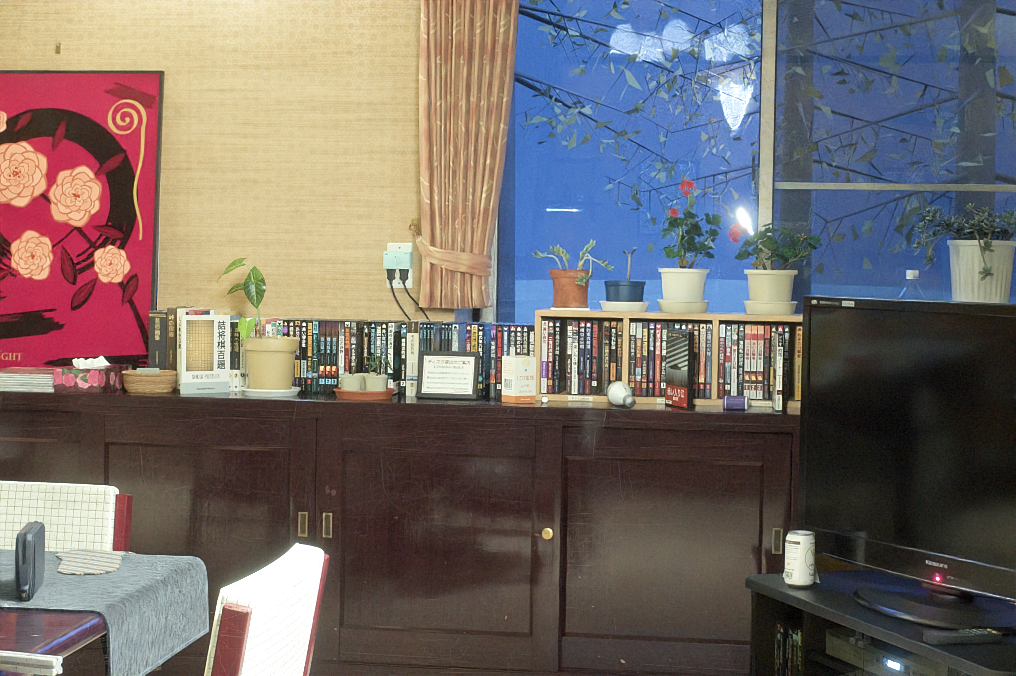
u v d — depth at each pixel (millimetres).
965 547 3853
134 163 5109
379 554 4682
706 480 4579
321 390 4915
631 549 4613
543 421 4589
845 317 4181
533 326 4824
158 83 5110
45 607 2679
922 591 4037
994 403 3778
